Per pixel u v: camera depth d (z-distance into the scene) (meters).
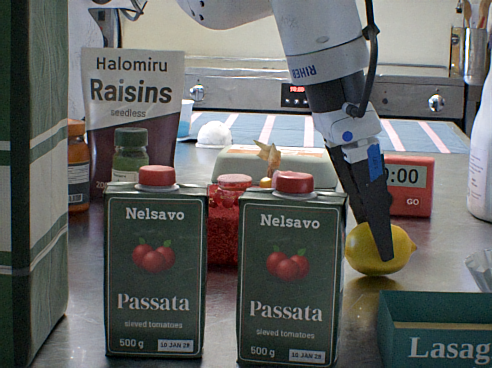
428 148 1.926
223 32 4.139
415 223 1.286
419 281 1.023
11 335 0.741
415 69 3.843
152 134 1.349
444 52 4.090
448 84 3.508
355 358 0.799
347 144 0.982
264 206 0.757
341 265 0.761
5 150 0.718
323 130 1.001
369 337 0.850
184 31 4.149
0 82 0.712
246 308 0.772
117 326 0.781
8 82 0.711
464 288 1.001
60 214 0.850
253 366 0.776
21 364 0.746
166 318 0.780
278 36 4.126
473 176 1.331
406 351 0.739
